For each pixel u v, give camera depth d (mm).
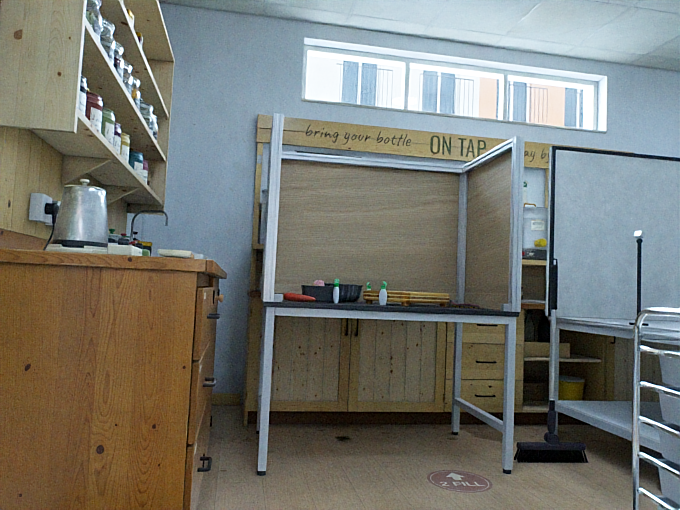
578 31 4009
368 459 2713
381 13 3881
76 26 1462
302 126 3932
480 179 3181
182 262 1457
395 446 2963
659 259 3517
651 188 3547
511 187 2700
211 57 3914
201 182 3851
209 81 3902
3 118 1416
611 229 3472
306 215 3243
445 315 2585
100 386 1422
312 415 3363
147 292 1456
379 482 2394
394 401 3396
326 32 4079
